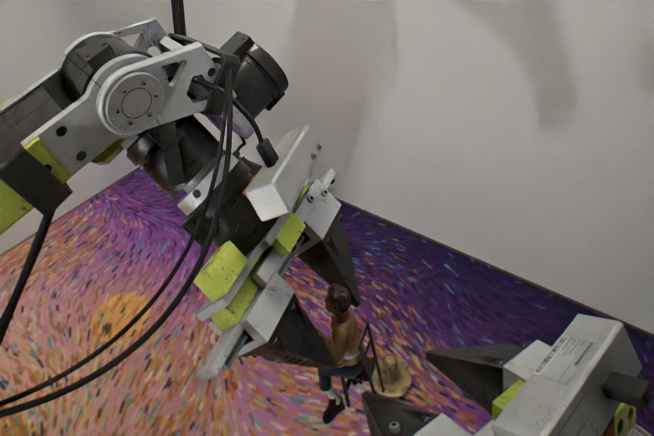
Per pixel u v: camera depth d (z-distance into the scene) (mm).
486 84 799
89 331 784
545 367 266
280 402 677
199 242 399
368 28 899
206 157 409
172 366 728
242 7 1066
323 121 1015
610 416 251
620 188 723
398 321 782
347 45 935
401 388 672
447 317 785
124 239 960
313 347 381
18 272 895
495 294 821
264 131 1122
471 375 357
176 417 664
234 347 353
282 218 406
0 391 703
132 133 359
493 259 871
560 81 734
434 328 769
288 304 378
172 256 917
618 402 257
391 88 903
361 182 998
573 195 764
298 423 652
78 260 916
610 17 676
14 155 313
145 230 980
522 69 761
